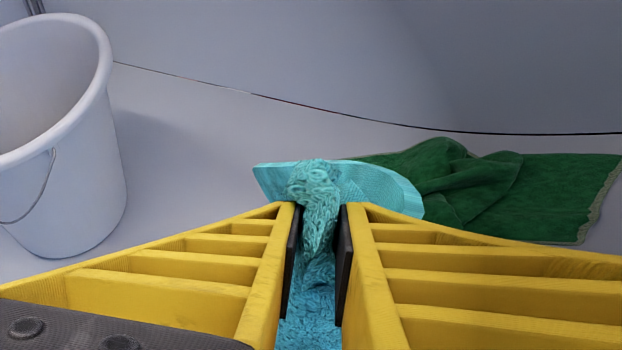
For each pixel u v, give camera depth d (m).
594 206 0.524
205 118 0.791
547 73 0.539
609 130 0.560
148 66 0.914
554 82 0.542
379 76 0.613
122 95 0.910
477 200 0.541
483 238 0.066
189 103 0.825
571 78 0.537
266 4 0.640
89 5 0.898
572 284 0.052
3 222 0.626
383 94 0.627
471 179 0.537
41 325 0.052
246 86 0.777
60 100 0.736
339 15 0.589
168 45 0.831
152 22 0.815
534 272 0.060
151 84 0.893
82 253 0.737
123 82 0.930
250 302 0.053
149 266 0.074
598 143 0.558
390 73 0.602
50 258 0.757
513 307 0.053
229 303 0.057
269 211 0.094
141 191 0.759
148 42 0.861
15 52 0.679
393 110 0.635
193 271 0.070
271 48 0.687
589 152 0.555
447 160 0.560
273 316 0.058
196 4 0.720
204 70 0.816
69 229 0.659
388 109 0.638
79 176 0.581
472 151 0.591
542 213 0.529
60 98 0.732
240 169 0.706
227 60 0.763
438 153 0.566
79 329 0.051
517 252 0.061
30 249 0.740
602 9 0.501
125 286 0.064
